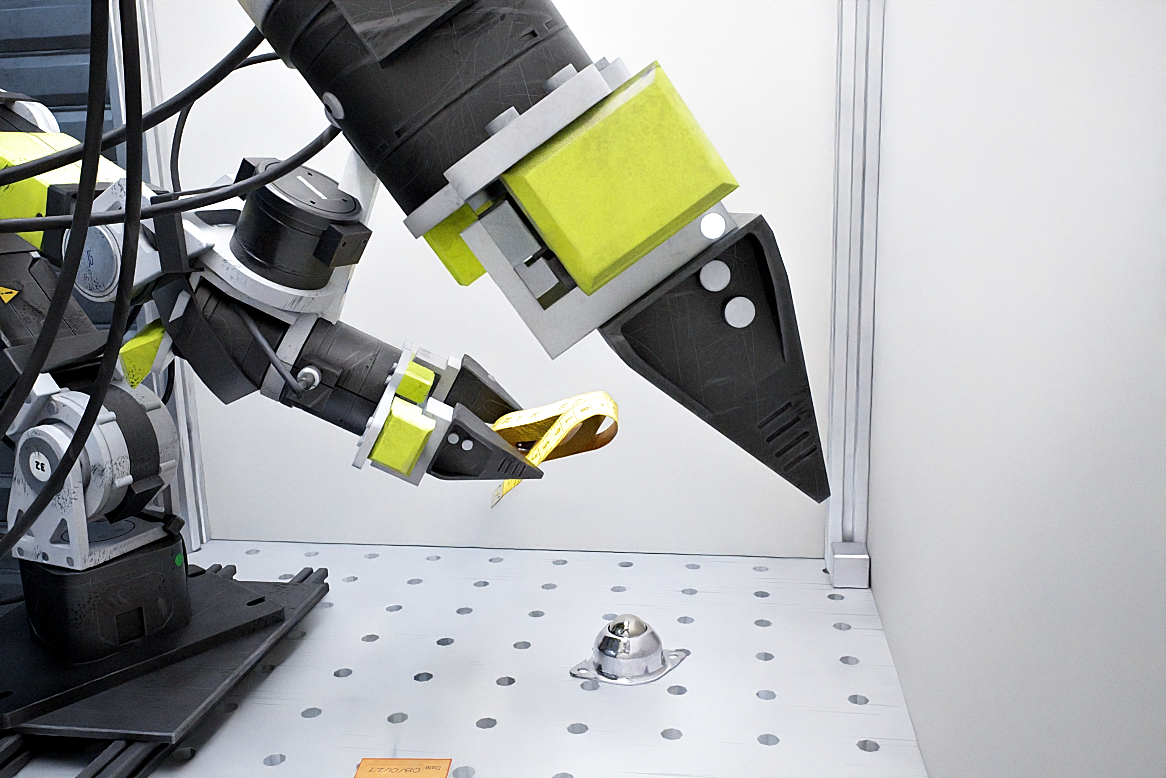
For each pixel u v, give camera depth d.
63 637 0.609
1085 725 0.291
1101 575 0.279
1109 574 0.273
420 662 0.676
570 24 0.776
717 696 0.621
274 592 0.731
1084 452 0.293
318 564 0.852
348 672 0.671
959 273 0.463
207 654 0.638
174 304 0.527
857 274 0.759
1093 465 0.286
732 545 0.843
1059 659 0.315
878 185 0.738
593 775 0.544
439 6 0.189
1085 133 0.294
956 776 0.464
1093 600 0.285
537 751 0.568
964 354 0.452
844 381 0.770
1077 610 0.299
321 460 0.884
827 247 0.781
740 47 0.760
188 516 0.882
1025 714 0.352
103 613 0.614
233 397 0.550
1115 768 0.268
